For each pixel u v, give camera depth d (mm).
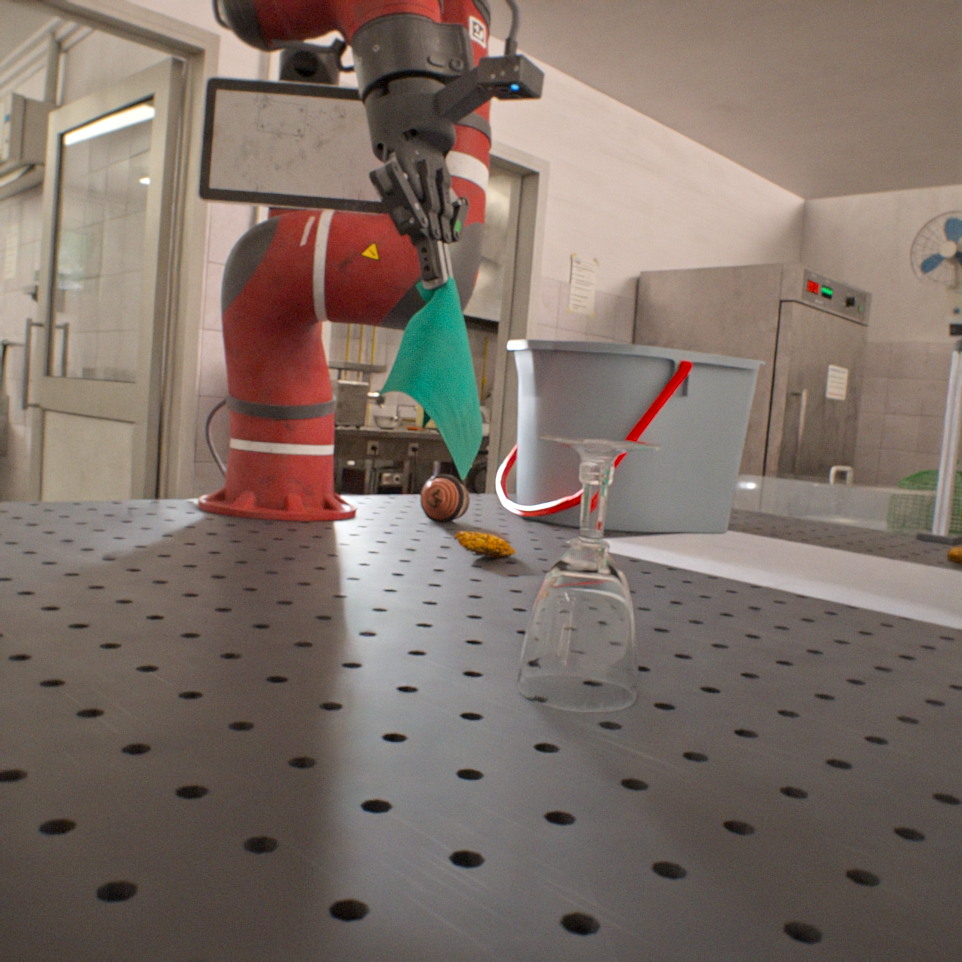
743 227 4684
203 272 2555
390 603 678
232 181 1107
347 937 248
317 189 1113
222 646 525
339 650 539
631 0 2872
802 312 3554
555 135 3559
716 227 4493
